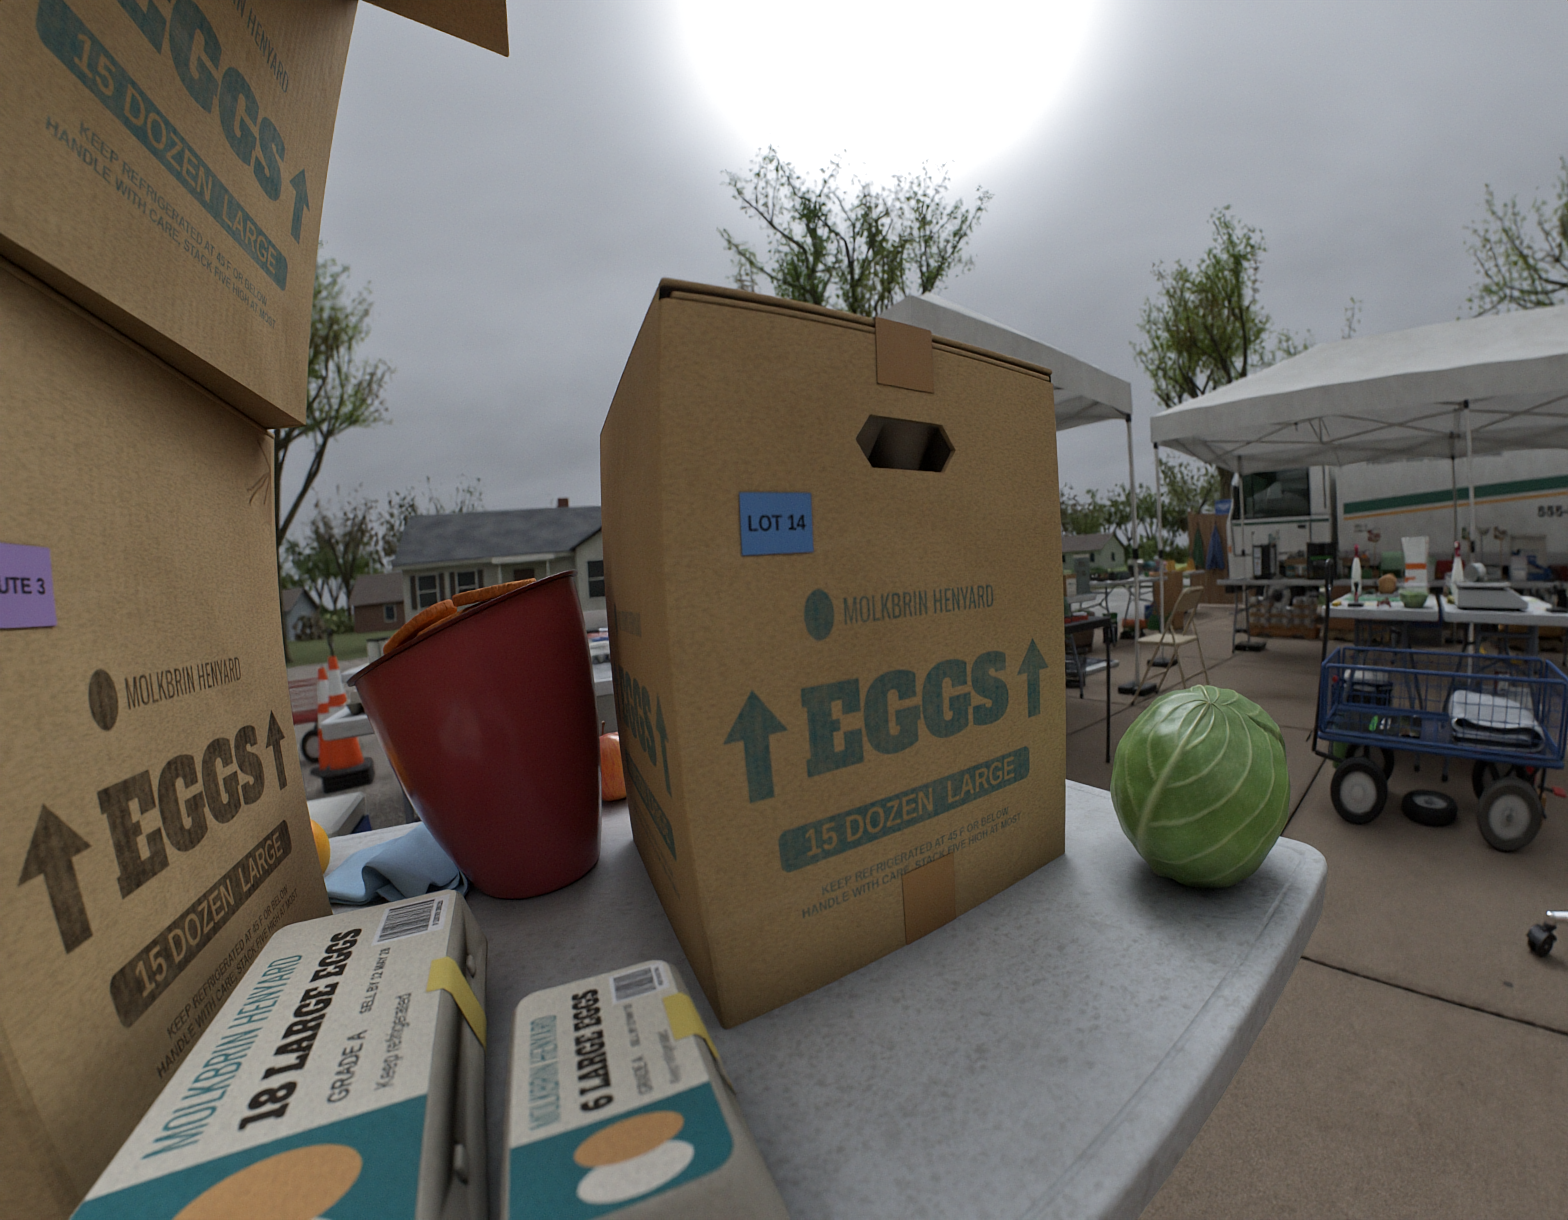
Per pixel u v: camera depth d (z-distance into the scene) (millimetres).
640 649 350
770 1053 276
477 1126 161
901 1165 208
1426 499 6134
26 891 79
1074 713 4082
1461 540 5803
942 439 422
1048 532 457
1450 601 2243
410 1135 123
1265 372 5167
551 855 417
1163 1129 210
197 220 153
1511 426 4470
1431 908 1288
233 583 233
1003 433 420
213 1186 81
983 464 407
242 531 244
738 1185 140
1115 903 403
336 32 242
